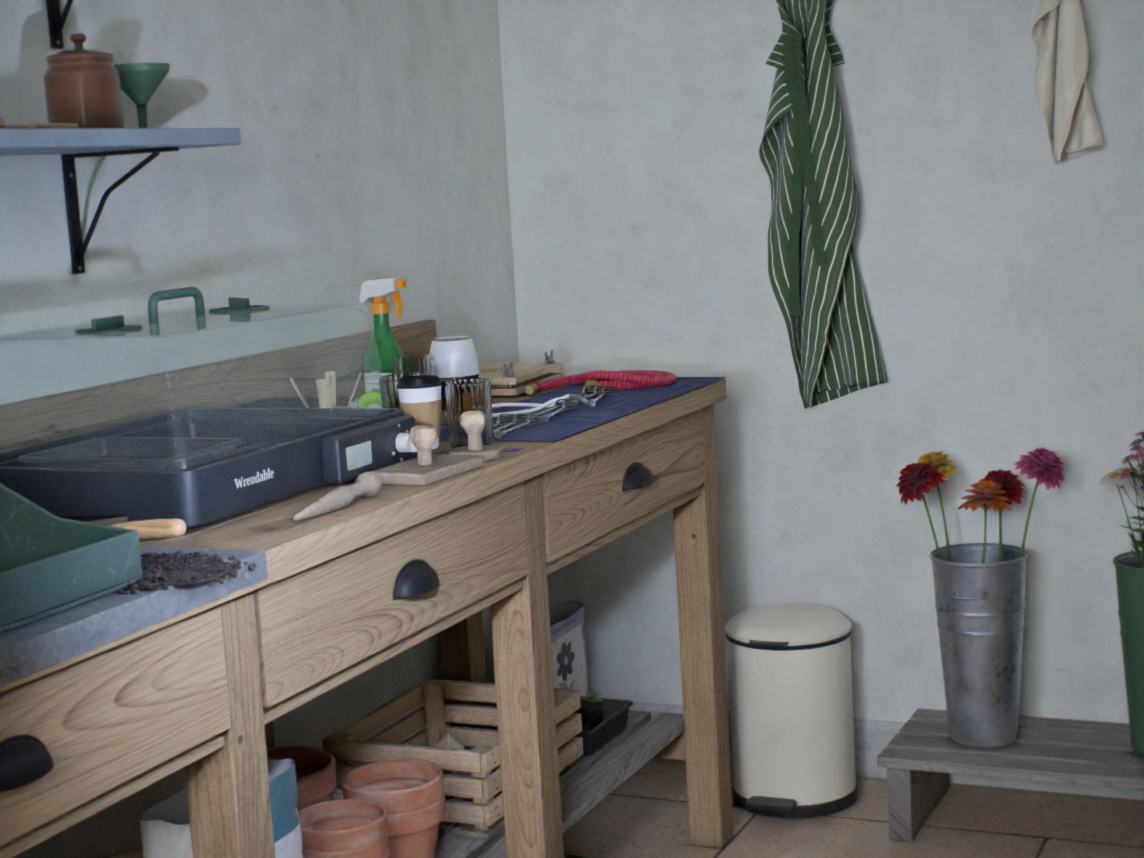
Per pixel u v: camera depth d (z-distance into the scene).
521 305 3.914
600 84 3.761
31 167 2.530
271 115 3.066
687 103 3.689
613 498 2.900
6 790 1.607
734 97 3.646
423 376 2.663
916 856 3.302
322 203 3.213
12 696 1.645
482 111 3.770
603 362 3.854
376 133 3.381
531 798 2.680
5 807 1.638
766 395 3.714
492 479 2.464
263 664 2.010
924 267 3.539
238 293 2.982
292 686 2.061
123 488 2.113
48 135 2.238
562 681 3.740
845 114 3.558
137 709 1.808
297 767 2.836
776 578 3.766
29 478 2.169
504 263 3.867
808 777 3.512
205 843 1.995
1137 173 3.349
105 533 1.845
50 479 2.156
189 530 2.119
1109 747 3.357
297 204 3.140
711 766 3.374
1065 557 3.511
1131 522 3.450
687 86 3.683
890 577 3.663
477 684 3.213
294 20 3.128
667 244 3.753
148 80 2.546
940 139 3.489
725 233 3.697
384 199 3.409
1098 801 3.526
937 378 3.562
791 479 3.719
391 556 2.261
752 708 3.528
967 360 3.532
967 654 3.358
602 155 3.783
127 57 2.719
